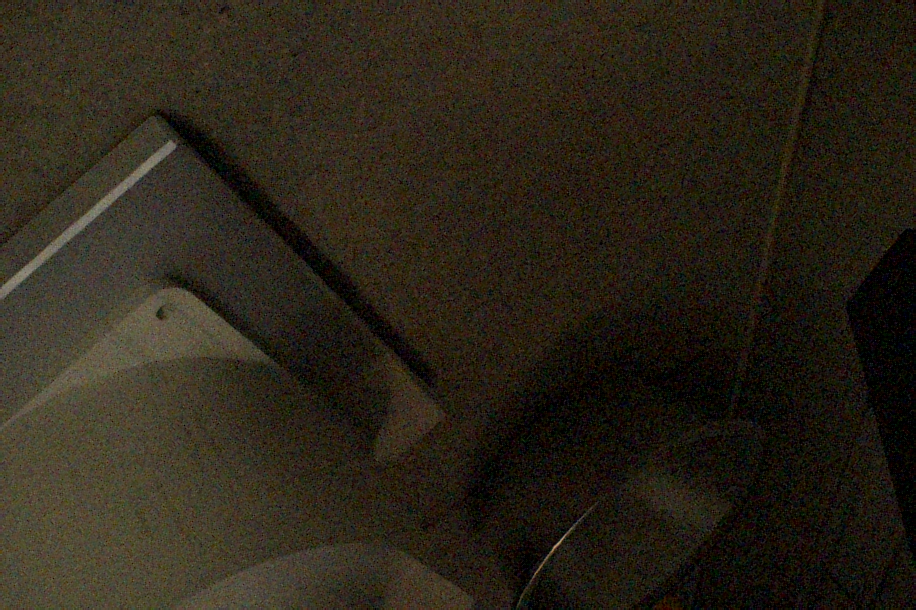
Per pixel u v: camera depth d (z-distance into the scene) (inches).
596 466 18.38
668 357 21.01
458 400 17.80
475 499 20.13
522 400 18.93
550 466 18.81
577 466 18.54
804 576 24.94
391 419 16.01
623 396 19.51
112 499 11.00
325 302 13.66
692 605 30.69
